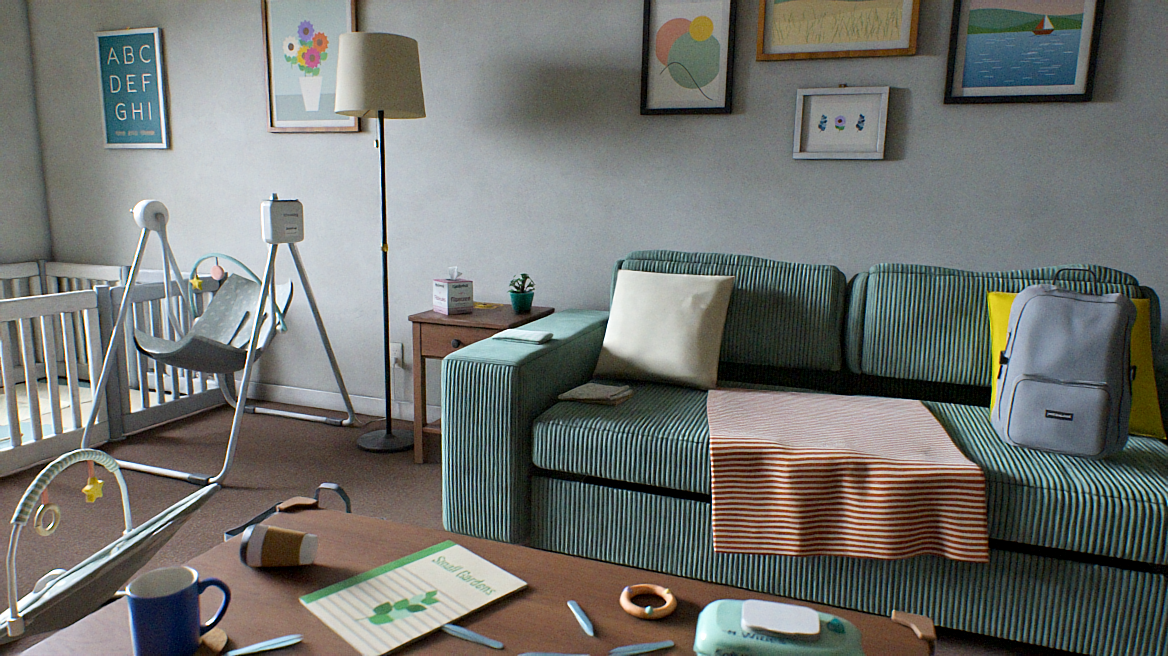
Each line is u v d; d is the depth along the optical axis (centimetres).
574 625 103.5
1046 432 168.8
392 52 271.9
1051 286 175.7
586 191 295.5
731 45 266.2
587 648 98.3
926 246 256.6
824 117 260.2
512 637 100.4
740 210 276.1
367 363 344.8
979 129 245.7
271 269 275.1
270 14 331.9
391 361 336.2
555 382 220.1
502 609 107.1
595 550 201.0
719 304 234.4
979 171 247.6
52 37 380.4
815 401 216.6
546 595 111.0
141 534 181.2
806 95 261.1
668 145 281.6
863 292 233.2
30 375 272.4
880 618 106.8
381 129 287.8
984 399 234.4
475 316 278.8
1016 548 227.3
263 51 335.0
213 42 346.4
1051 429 168.2
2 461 265.0
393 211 327.3
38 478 153.1
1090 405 164.0
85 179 388.0
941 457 171.2
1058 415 167.1
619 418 198.7
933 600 172.5
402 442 304.9
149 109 364.3
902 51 247.9
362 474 275.5
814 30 257.0
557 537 204.4
